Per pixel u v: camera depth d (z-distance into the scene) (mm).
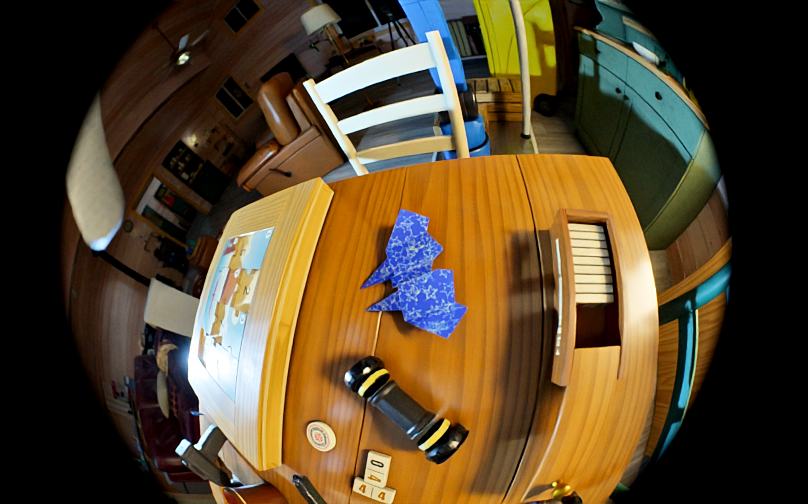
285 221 296
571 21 772
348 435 167
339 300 251
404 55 323
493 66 1096
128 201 1598
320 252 302
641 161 369
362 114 486
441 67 326
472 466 112
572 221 152
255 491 100
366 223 291
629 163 464
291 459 163
